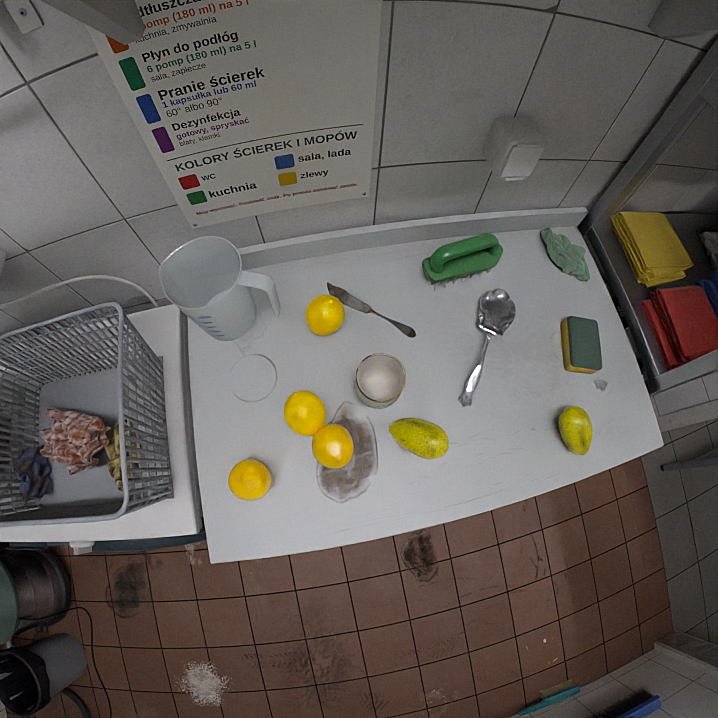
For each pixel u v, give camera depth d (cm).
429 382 58.5
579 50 33.9
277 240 63.8
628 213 63.2
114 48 26.4
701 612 109.5
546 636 113.5
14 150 32.2
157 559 125.3
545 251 67.1
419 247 67.0
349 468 54.2
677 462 125.4
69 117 31.6
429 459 50.6
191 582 122.8
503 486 52.9
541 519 129.8
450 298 63.4
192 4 24.9
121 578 121.8
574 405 56.9
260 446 55.3
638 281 62.7
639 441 54.4
